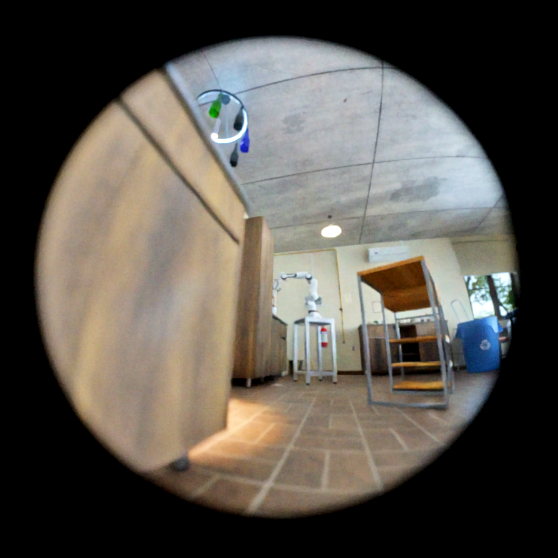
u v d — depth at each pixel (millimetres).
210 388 529
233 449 657
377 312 4217
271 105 2092
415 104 1924
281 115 2198
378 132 2316
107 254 293
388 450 620
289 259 5152
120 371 295
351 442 721
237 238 781
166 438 361
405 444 650
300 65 1700
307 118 2221
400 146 2461
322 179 3076
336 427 907
